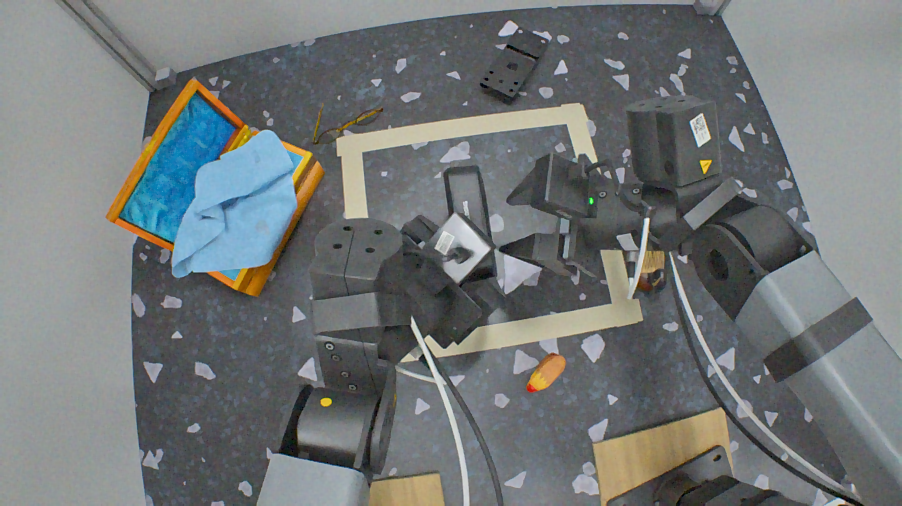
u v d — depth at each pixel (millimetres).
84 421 434
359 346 286
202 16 588
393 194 623
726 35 706
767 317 223
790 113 606
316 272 255
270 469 222
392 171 632
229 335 571
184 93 484
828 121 528
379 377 301
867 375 175
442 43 694
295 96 671
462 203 470
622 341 563
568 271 403
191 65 688
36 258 406
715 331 563
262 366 560
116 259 562
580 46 692
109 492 440
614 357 558
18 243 380
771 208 255
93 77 530
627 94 666
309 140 649
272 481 216
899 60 383
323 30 690
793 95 589
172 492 509
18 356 356
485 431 536
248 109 668
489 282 395
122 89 604
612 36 699
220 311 580
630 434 523
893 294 449
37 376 377
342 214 616
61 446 386
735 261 245
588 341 565
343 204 620
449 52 689
